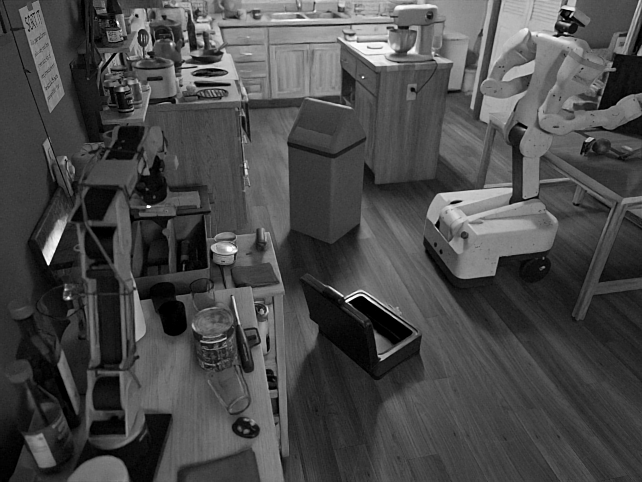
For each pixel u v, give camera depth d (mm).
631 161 2488
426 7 3394
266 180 3957
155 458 882
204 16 5063
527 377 2230
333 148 2797
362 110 3900
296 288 2761
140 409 888
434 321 2540
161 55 3316
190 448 916
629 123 2816
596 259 2363
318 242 3174
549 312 2614
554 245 3177
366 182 3948
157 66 2552
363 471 1831
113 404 829
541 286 2806
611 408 2093
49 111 1483
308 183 3014
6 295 1067
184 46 3754
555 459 1887
